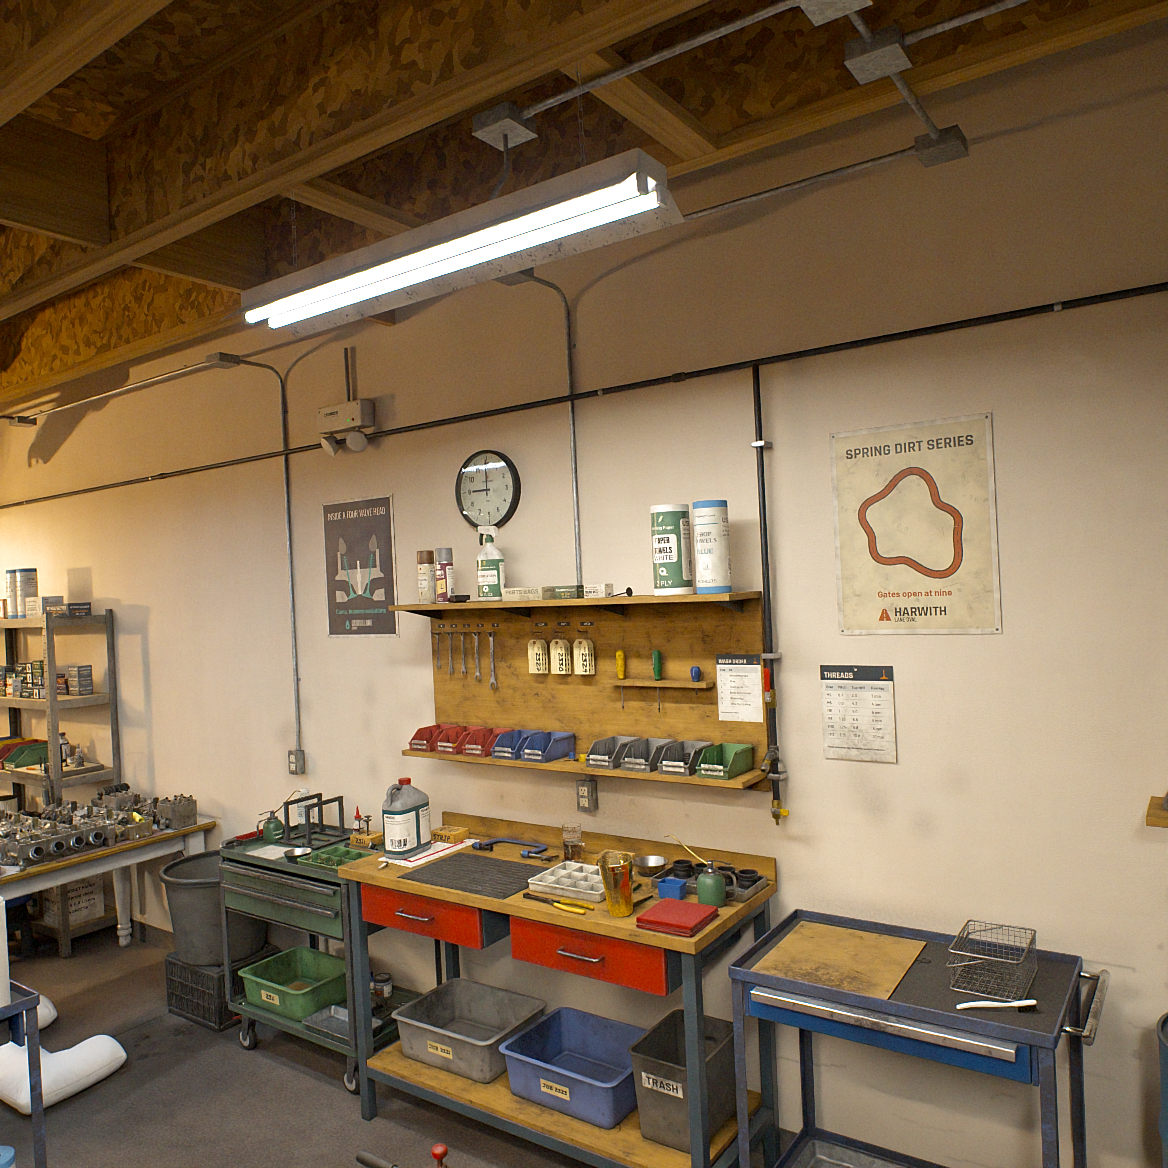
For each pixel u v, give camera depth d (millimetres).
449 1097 2974
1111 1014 2350
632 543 3144
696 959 2448
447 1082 3029
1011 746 2472
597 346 3203
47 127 2639
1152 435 2265
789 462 2812
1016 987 2252
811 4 1617
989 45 1894
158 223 2591
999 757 2490
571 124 2536
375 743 3907
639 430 3115
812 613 2784
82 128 2770
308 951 3966
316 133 2234
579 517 3267
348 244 3067
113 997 4307
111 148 2775
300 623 4170
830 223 2717
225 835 4551
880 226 2633
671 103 2066
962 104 2496
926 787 2604
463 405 3568
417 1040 3160
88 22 1630
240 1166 2976
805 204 2759
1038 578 2423
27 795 5766
